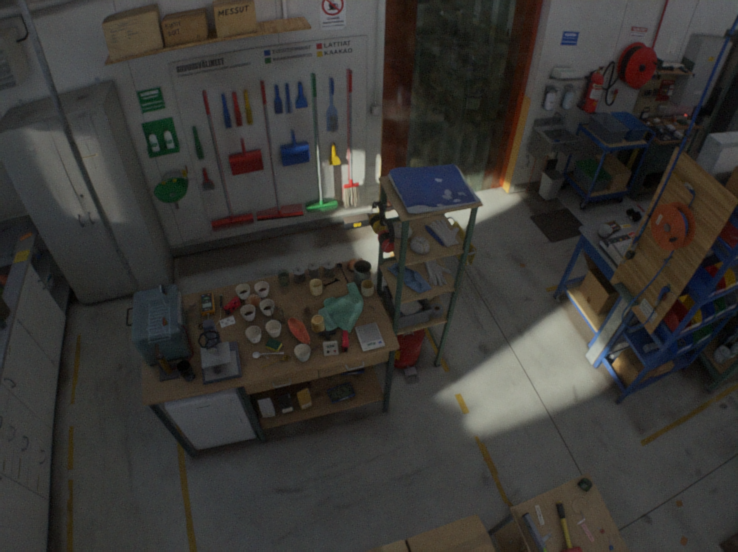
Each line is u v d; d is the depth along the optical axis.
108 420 3.119
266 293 2.822
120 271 3.714
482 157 5.632
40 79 2.771
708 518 2.492
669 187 2.379
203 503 2.735
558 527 1.923
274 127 3.715
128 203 3.286
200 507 2.714
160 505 2.698
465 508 2.738
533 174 5.017
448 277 2.929
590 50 3.987
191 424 2.686
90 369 3.428
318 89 3.586
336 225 4.689
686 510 2.553
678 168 2.275
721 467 2.744
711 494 2.609
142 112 3.261
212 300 2.775
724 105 5.374
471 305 3.957
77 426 3.057
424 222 2.786
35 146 2.697
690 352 3.525
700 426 3.009
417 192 2.341
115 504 2.664
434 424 3.181
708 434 2.951
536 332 3.744
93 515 2.586
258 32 2.847
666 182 2.353
